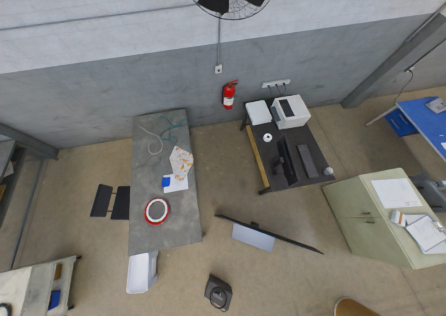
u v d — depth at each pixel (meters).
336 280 2.343
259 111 2.596
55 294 2.196
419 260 1.724
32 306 1.980
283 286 2.332
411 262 1.724
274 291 2.311
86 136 3.169
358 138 3.311
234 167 3.124
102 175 3.134
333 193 2.619
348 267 2.404
